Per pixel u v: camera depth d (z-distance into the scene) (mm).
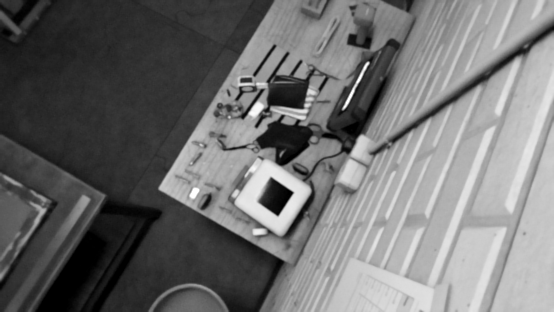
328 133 1277
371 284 393
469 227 267
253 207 1058
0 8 2425
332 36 1380
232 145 1262
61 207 1260
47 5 2458
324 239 864
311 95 1290
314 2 1373
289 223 1050
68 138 2235
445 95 441
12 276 1198
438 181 363
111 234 1875
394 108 848
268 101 1269
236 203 1068
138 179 2171
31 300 1179
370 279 404
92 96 2311
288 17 1401
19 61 2372
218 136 1271
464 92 426
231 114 1265
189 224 2104
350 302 432
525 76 296
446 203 320
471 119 369
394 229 418
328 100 1310
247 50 1361
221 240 2081
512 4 419
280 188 1072
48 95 2310
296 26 1391
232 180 1230
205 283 2019
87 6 2487
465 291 230
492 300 206
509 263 203
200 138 1268
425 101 587
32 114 2275
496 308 195
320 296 620
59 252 1205
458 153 351
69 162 2195
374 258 434
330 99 1312
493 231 234
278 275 1579
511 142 266
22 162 1301
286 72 1338
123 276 2025
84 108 2288
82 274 1762
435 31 835
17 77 2341
